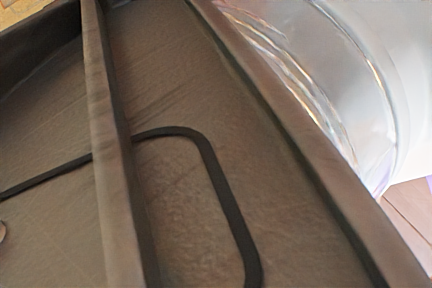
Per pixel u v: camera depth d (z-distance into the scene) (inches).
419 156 3.33
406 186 25.64
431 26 2.32
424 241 27.30
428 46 2.41
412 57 2.44
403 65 2.42
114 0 1.99
